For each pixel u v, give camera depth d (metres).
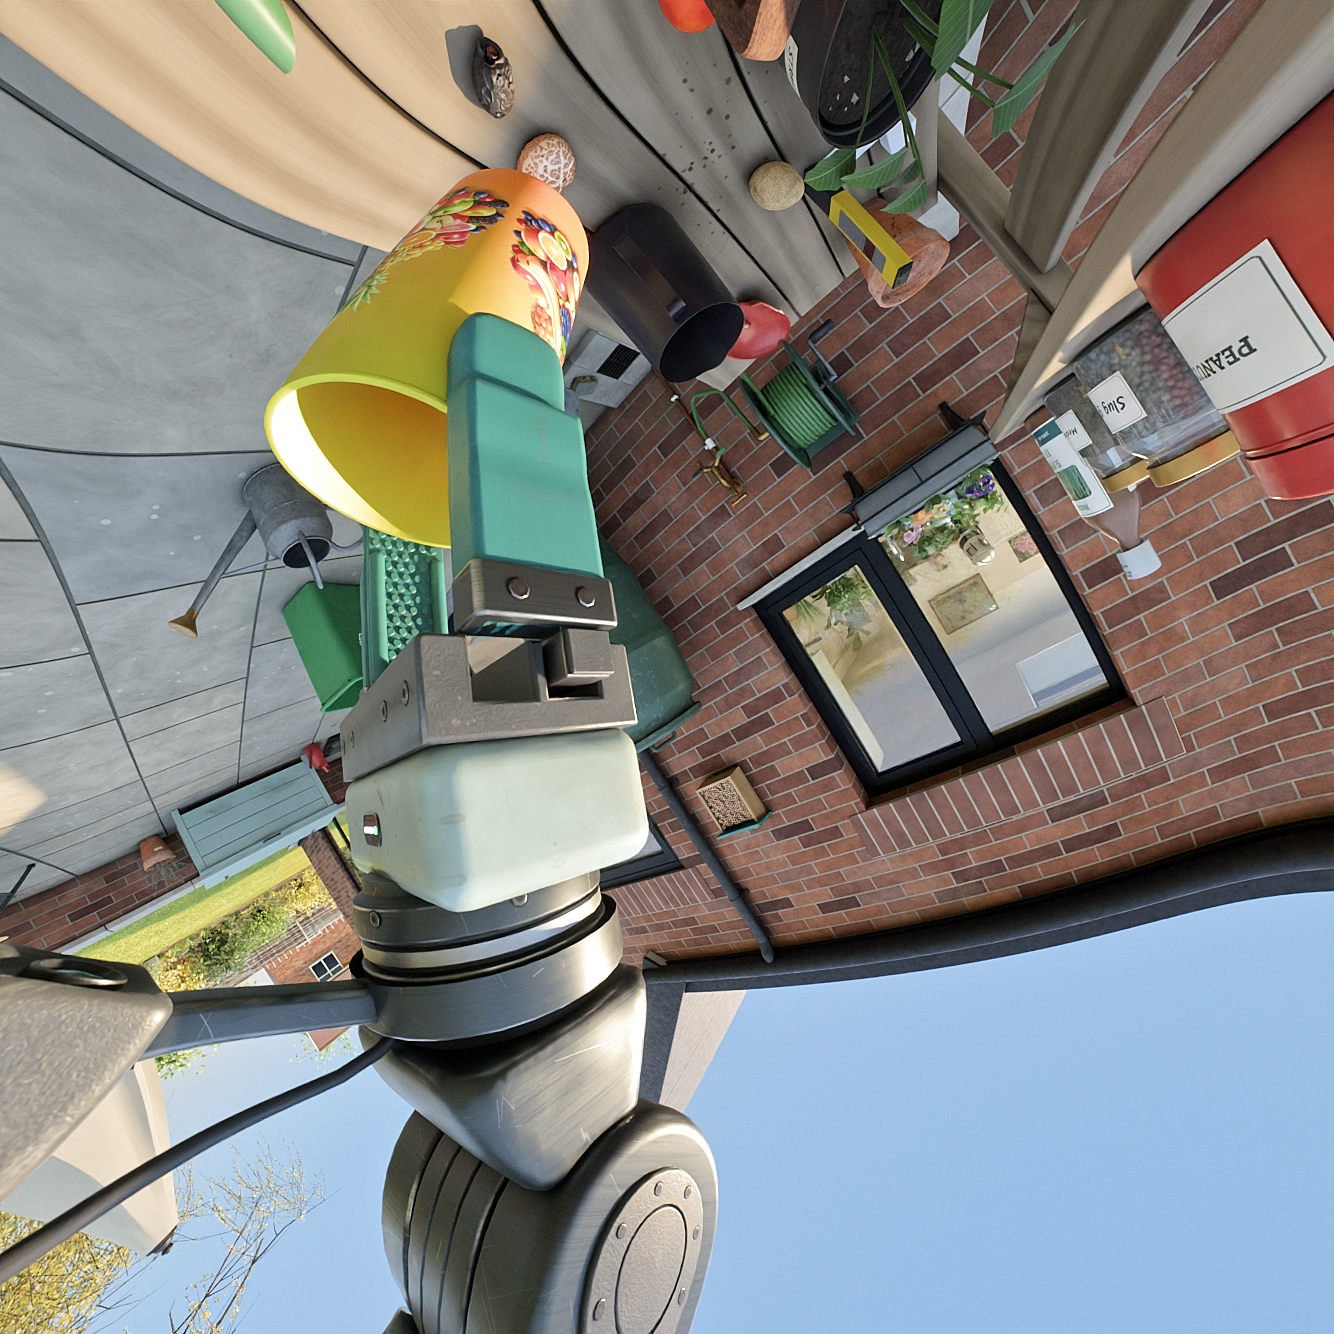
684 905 2.679
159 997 0.055
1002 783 1.622
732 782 2.102
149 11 0.152
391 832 0.090
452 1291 0.073
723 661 2.060
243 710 2.288
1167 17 0.217
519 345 0.104
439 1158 0.095
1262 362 0.127
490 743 0.085
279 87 0.171
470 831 0.076
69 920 2.393
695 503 1.895
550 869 0.085
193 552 1.206
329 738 3.607
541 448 0.098
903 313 1.318
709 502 1.864
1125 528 0.446
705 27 0.202
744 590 1.910
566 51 0.262
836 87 0.226
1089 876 1.540
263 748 2.902
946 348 1.296
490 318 0.099
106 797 1.950
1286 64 0.083
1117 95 0.245
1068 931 1.612
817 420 1.304
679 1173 0.098
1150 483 1.129
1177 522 1.119
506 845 0.080
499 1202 0.081
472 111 0.211
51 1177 1.927
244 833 2.995
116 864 2.662
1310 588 0.988
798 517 1.712
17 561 0.856
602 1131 0.092
